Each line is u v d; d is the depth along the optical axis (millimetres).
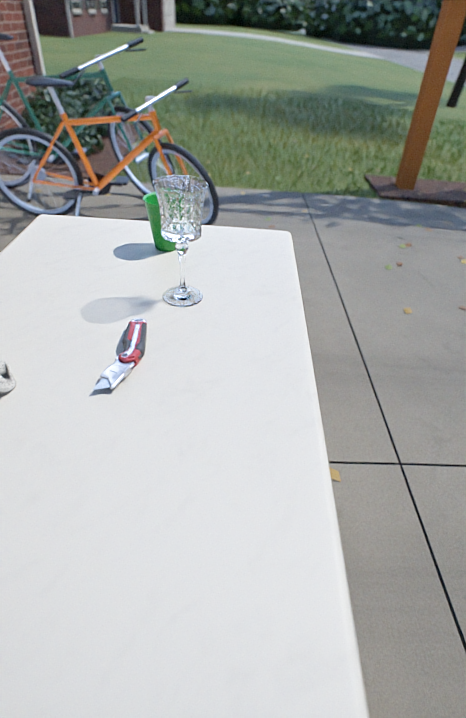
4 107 2819
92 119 2418
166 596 392
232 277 861
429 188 4038
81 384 598
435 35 3349
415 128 3654
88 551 419
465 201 3794
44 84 2264
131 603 385
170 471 497
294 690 343
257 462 515
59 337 675
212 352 672
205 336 703
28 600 381
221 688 341
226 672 350
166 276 846
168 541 432
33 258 869
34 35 4562
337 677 352
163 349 669
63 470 488
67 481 477
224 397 597
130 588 395
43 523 438
